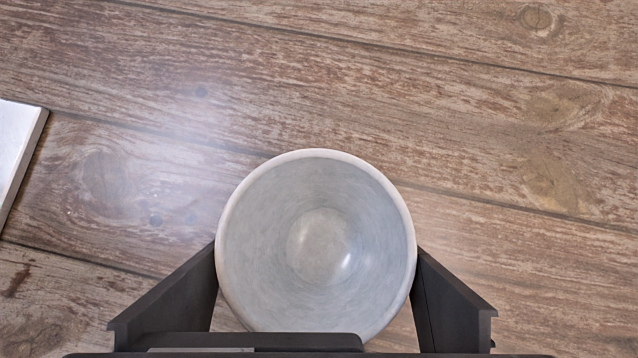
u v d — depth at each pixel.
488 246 0.220
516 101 0.238
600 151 0.228
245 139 0.245
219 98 0.253
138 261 0.232
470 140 0.235
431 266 0.119
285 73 0.253
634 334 0.205
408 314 0.215
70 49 0.269
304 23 0.261
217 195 0.238
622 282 0.211
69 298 0.230
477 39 0.249
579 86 0.237
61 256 0.236
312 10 0.263
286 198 0.180
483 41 0.249
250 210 0.157
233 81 0.255
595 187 0.223
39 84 0.264
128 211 0.240
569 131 0.232
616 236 0.217
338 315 0.156
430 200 0.228
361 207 0.180
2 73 0.268
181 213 0.237
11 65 0.269
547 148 0.230
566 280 0.213
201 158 0.244
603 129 0.230
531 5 0.252
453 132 0.236
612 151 0.227
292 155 0.145
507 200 0.225
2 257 0.239
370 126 0.241
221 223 0.141
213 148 0.245
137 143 0.250
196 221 0.235
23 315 0.230
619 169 0.225
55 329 0.227
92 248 0.236
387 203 0.147
